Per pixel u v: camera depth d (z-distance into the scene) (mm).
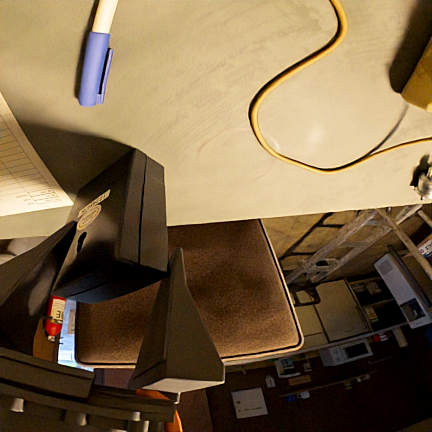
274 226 1537
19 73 104
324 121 164
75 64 108
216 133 166
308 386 2095
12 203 190
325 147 186
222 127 162
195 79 129
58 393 53
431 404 1590
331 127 170
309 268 1564
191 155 180
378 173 220
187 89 135
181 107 145
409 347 2171
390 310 2591
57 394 52
